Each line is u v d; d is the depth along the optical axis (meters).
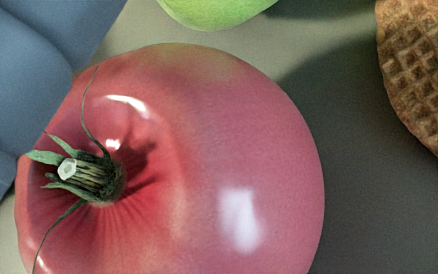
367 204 0.288
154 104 0.238
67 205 0.254
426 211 0.278
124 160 0.250
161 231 0.230
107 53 0.354
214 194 0.225
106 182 0.248
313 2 0.313
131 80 0.244
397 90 0.284
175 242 0.226
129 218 0.243
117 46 0.352
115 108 0.247
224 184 0.226
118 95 0.245
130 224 0.241
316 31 0.310
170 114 0.234
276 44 0.317
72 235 0.246
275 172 0.235
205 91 0.238
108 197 0.250
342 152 0.296
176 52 0.253
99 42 0.058
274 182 0.234
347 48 0.303
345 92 0.300
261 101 0.245
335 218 0.293
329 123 0.301
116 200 0.249
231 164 0.228
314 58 0.308
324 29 0.309
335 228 0.292
